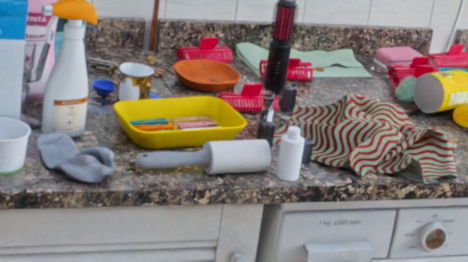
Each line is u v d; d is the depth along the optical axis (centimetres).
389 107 231.5
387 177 210.3
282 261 212.0
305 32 259.7
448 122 238.9
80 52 197.4
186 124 212.7
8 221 185.8
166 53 246.8
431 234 219.3
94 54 239.5
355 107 226.5
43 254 191.7
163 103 214.2
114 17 243.0
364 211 214.4
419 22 271.5
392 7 267.3
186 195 193.7
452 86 238.3
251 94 224.6
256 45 256.5
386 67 258.4
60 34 216.2
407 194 210.3
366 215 214.6
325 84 246.2
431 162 217.9
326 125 215.4
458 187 213.9
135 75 212.4
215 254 203.3
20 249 189.0
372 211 215.1
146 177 194.3
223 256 203.7
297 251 212.3
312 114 229.3
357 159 209.6
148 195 191.1
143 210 194.2
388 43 268.7
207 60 240.4
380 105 231.8
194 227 199.2
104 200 188.4
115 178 192.0
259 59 252.3
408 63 262.1
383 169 212.2
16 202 182.8
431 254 224.0
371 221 215.6
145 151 203.0
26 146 196.8
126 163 197.6
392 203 215.9
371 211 215.0
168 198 192.7
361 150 209.5
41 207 184.8
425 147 219.3
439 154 218.9
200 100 217.9
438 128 235.1
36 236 188.8
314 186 202.3
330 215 211.7
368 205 214.1
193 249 202.0
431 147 219.4
